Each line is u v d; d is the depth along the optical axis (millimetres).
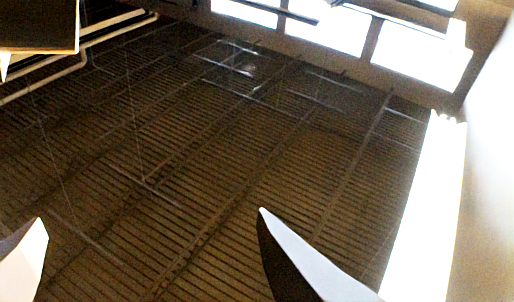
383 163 7904
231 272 5360
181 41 11685
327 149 8078
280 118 8825
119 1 12824
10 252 81
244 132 8200
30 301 91
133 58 10382
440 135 2961
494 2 7832
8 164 6444
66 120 7696
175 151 6685
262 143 7942
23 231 91
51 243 5294
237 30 12131
